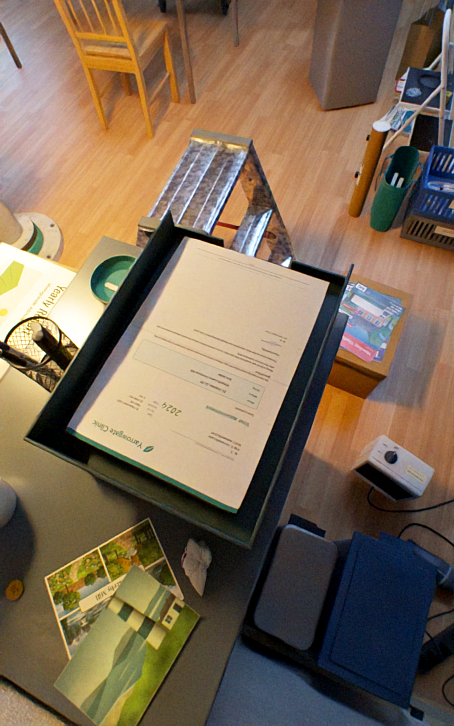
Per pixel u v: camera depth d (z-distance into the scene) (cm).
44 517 51.0
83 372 45.4
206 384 44.6
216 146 121.1
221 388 44.3
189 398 44.0
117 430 42.4
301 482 148.3
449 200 166.5
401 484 124.3
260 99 250.2
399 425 155.6
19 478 53.4
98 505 51.4
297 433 54.1
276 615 99.6
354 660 90.2
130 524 50.2
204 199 111.5
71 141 242.1
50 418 42.3
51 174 229.8
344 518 142.1
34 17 316.8
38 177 229.4
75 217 213.5
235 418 42.7
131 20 217.2
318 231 200.1
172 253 55.0
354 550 100.6
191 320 48.3
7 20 318.0
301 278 49.7
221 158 118.6
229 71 265.7
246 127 238.6
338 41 204.5
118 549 48.9
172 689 42.6
